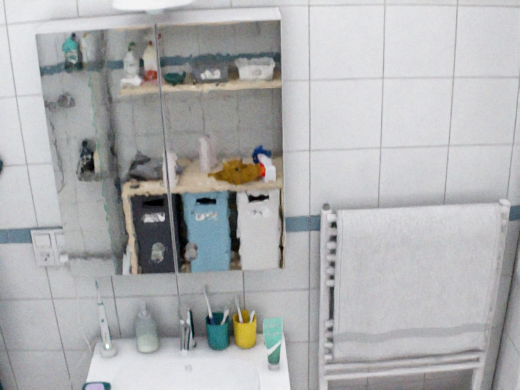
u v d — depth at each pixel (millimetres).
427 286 1999
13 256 2025
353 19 1772
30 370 2215
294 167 1945
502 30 1797
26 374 2222
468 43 1811
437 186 1991
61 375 2227
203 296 2114
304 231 2035
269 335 1968
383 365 2155
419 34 1796
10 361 2197
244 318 2132
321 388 2200
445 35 1799
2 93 1808
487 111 1897
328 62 1820
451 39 1804
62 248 2003
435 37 1801
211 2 1737
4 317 2119
